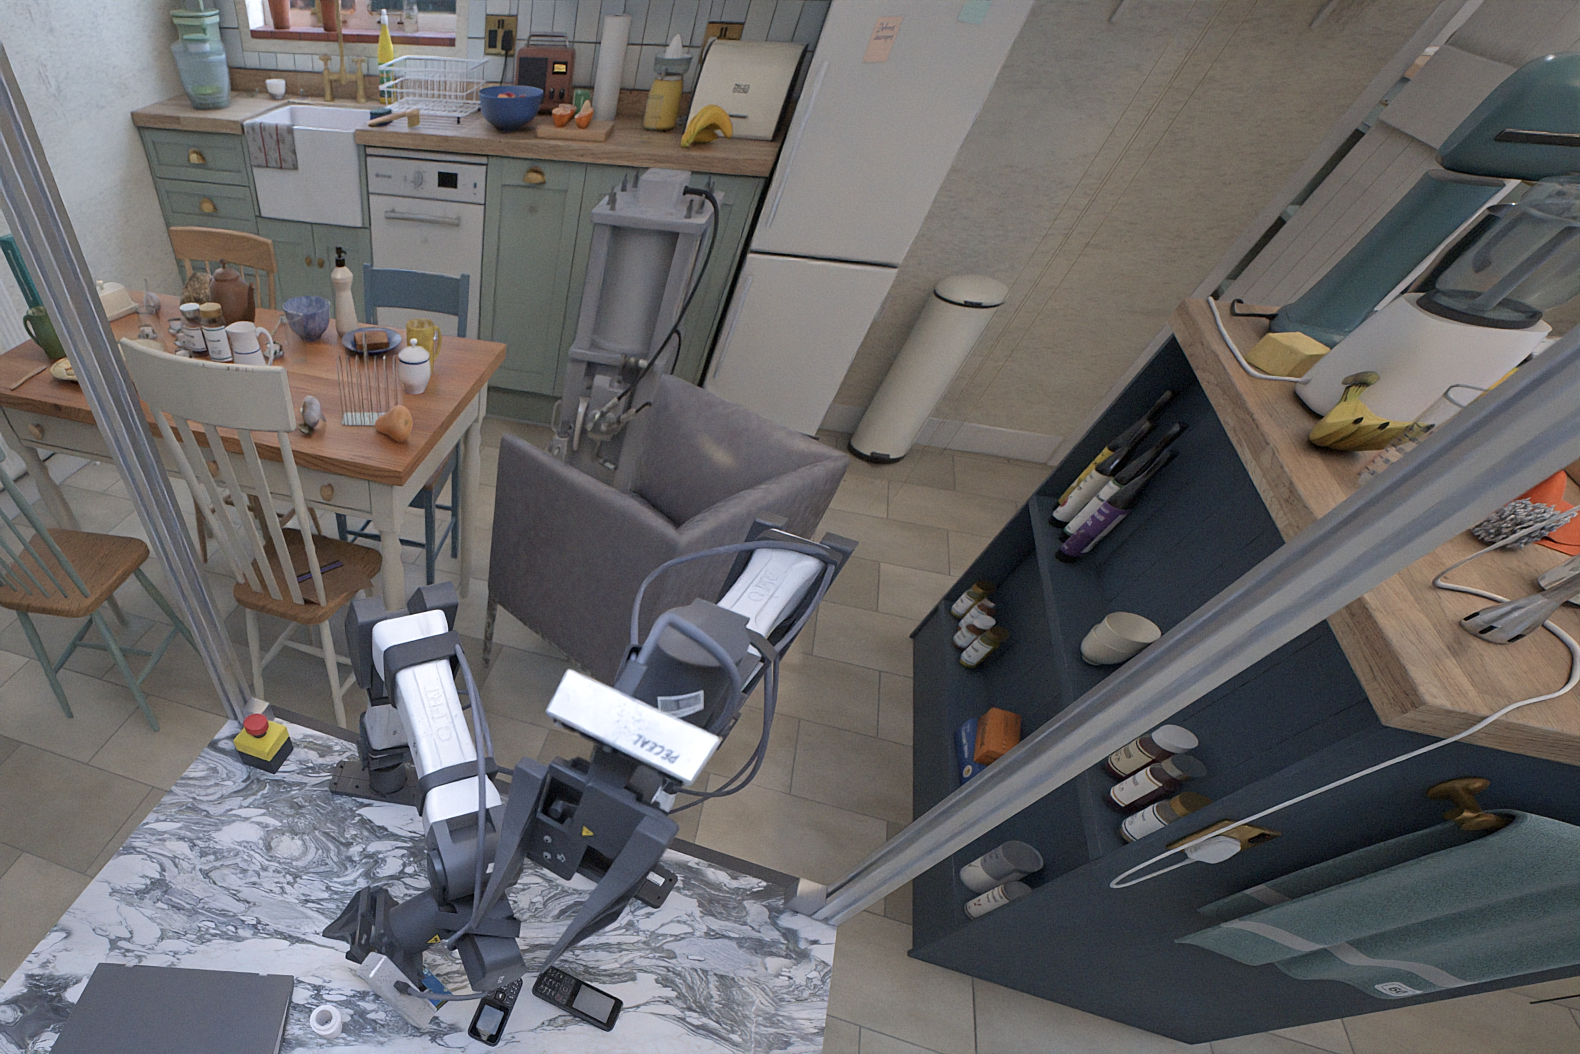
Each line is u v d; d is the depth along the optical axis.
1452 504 0.299
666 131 2.220
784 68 2.026
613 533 1.333
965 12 1.647
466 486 1.921
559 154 2.170
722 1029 0.707
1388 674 0.758
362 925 0.525
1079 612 1.440
